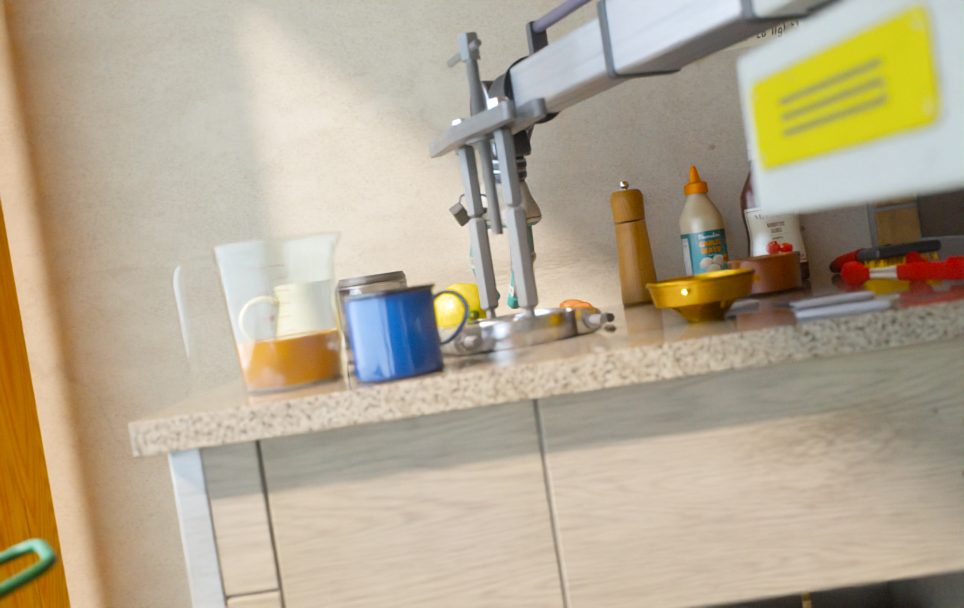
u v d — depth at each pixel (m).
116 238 1.612
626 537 0.925
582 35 1.086
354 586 0.934
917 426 0.913
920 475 0.915
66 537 1.635
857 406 0.914
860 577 0.920
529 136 1.397
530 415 0.922
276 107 1.595
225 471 0.932
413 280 1.601
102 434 1.626
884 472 0.915
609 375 0.888
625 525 0.924
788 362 0.914
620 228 1.498
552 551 0.927
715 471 0.920
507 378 0.891
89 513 1.633
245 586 0.936
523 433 0.923
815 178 0.513
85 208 1.611
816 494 0.918
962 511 0.915
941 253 1.408
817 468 0.917
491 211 1.138
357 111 1.592
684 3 0.898
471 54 1.127
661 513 0.923
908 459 0.914
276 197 1.601
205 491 0.932
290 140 1.597
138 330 1.617
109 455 1.627
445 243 1.597
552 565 0.928
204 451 0.932
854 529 0.918
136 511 1.630
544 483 0.924
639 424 0.920
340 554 0.933
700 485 0.921
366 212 1.598
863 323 0.880
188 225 1.607
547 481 0.926
